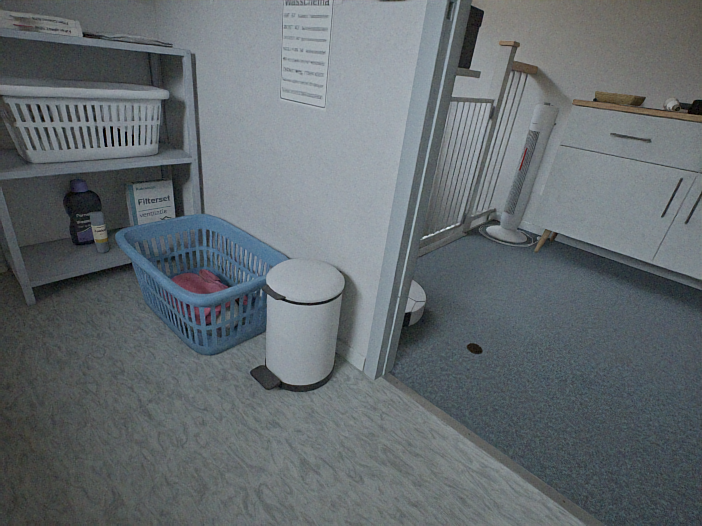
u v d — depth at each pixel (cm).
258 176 136.5
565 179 205.4
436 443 102.6
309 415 106.1
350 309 121.3
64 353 116.4
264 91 122.0
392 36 86.6
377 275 109.4
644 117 176.6
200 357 121.3
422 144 88.7
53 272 138.6
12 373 107.6
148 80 163.1
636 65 203.8
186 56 140.3
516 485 94.3
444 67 83.2
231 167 147.1
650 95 203.1
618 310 178.4
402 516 84.7
